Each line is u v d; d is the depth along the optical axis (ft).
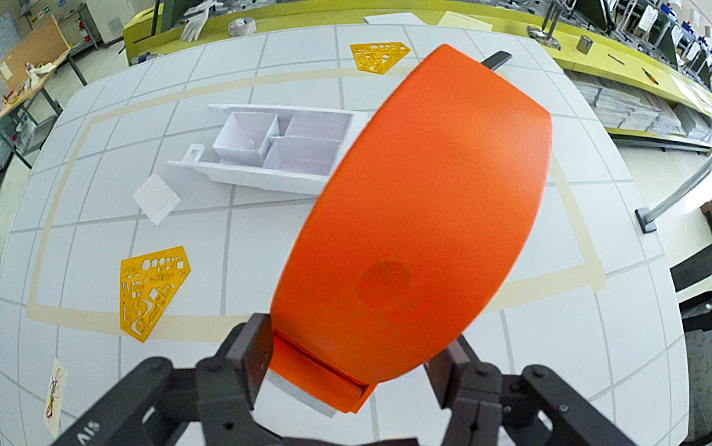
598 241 1.460
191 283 1.329
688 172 5.937
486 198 0.262
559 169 1.712
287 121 1.696
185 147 1.757
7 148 5.644
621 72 3.502
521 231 0.257
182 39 3.357
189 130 1.833
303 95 1.975
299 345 0.474
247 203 1.553
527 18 3.769
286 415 1.060
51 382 0.917
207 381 0.217
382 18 3.411
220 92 2.024
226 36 3.330
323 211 0.272
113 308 1.225
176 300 1.282
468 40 2.464
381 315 0.289
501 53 2.312
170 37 3.383
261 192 1.587
